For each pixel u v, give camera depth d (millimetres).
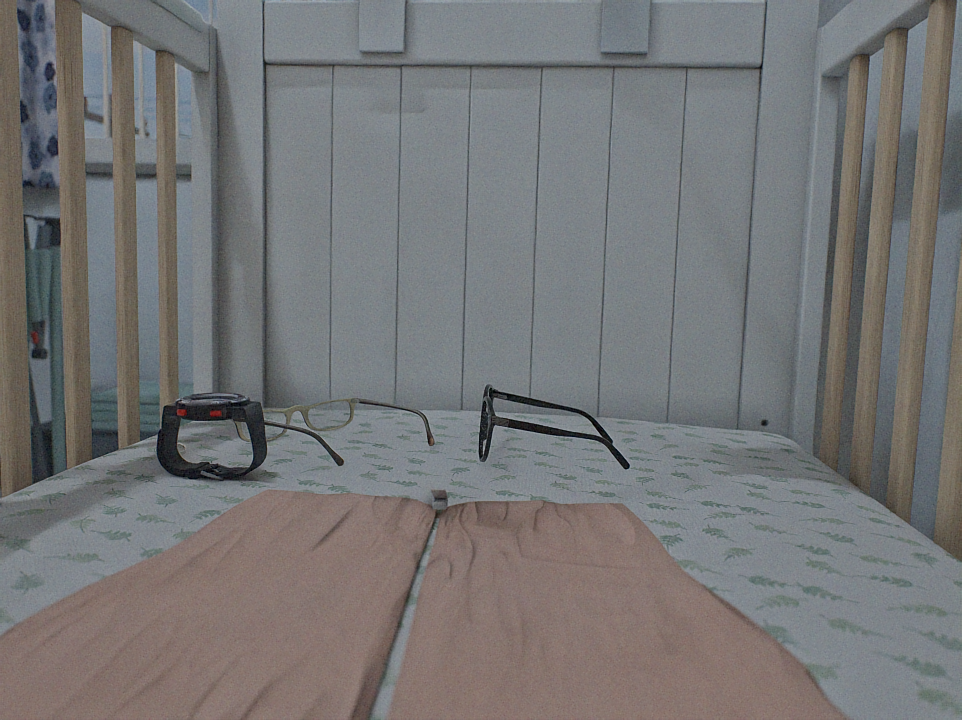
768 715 286
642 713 285
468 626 349
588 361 884
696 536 488
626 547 454
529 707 286
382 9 848
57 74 627
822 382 1023
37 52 2130
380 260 894
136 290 739
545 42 845
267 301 911
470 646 331
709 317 867
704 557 452
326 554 431
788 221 841
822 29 804
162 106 782
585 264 874
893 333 815
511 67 859
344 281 900
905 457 598
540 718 280
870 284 668
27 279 1755
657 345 875
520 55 849
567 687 301
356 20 861
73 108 633
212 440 708
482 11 848
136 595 371
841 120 991
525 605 373
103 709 277
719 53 830
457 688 298
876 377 670
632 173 859
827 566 442
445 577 403
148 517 493
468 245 883
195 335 897
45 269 1812
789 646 346
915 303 586
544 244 875
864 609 386
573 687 301
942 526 531
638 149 856
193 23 816
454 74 865
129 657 314
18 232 574
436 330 896
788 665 325
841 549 471
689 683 306
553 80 856
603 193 864
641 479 618
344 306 903
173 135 798
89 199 2206
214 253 893
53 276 1851
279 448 686
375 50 854
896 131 648
